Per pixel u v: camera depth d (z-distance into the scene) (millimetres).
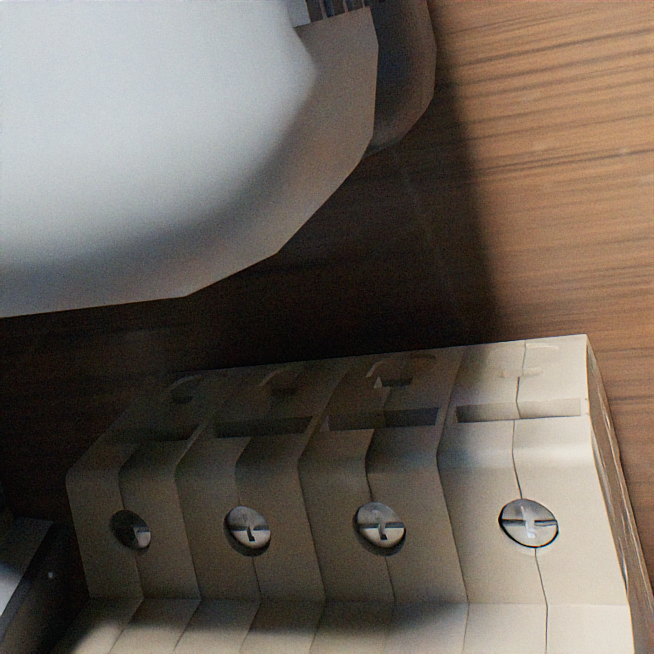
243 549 125
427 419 126
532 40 149
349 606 117
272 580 122
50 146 64
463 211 156
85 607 131
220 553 125
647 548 151
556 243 151
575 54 146
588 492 106
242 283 173
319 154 73
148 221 65
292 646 112
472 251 156
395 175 160
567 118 148
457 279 158
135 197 64
